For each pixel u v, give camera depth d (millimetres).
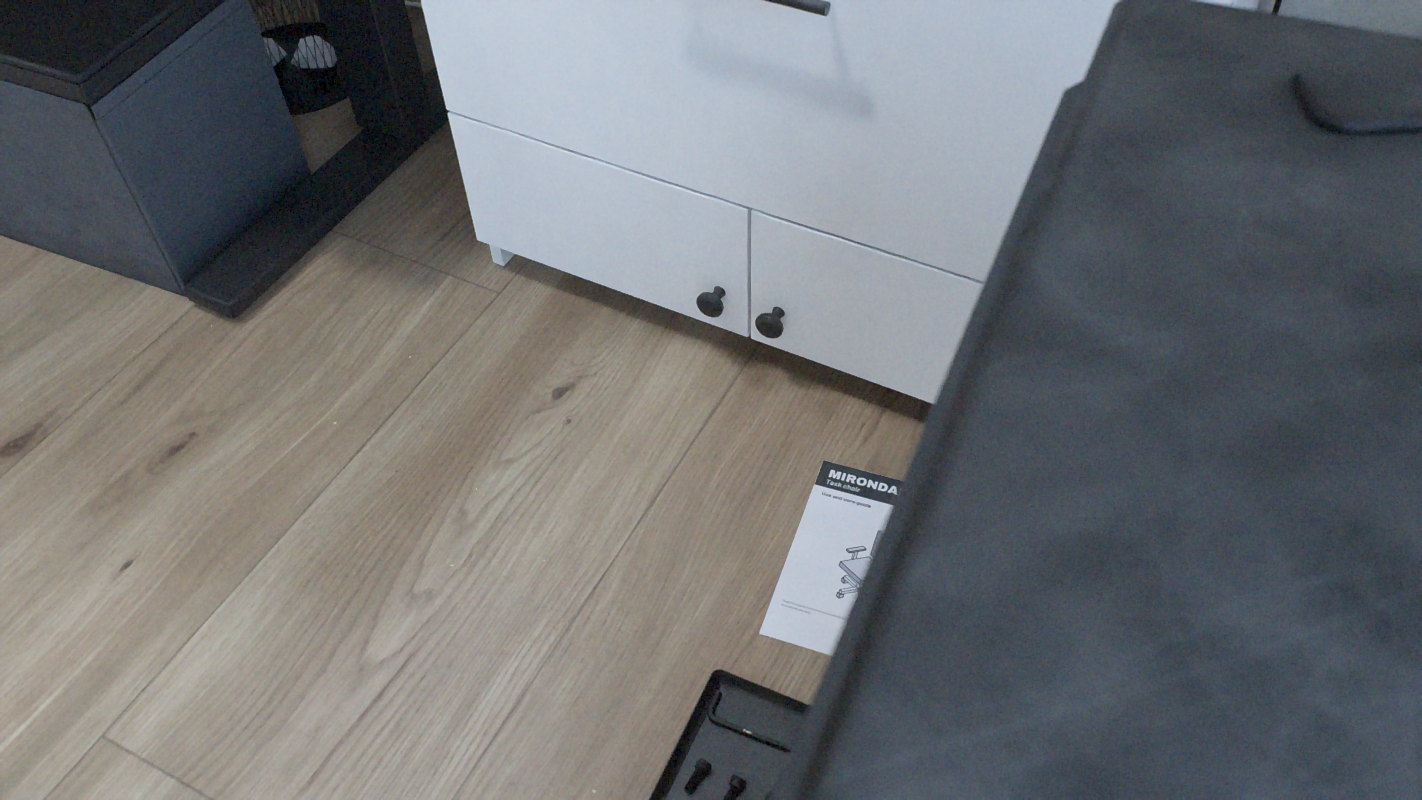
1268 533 317
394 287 1398
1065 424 342
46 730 1051
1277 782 274
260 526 1184
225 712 1056
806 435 1237
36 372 1326
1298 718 284
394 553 1158
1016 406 347
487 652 1086
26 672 1088
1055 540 317
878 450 1222
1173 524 319
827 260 1121
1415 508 321
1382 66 447
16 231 1448
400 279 1407
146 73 1242
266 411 1280
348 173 1476
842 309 1158
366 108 1500
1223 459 333
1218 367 355
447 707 1052
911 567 314
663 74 1057
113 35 1212
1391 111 429
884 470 1205
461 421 1263
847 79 966
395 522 1182
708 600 1114
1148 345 361
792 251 1135
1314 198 401
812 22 944
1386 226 391
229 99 1359
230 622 1115
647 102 1090
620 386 1289
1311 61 450
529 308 1370
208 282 1357
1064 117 497
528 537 1165
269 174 1456
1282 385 349
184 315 1378
